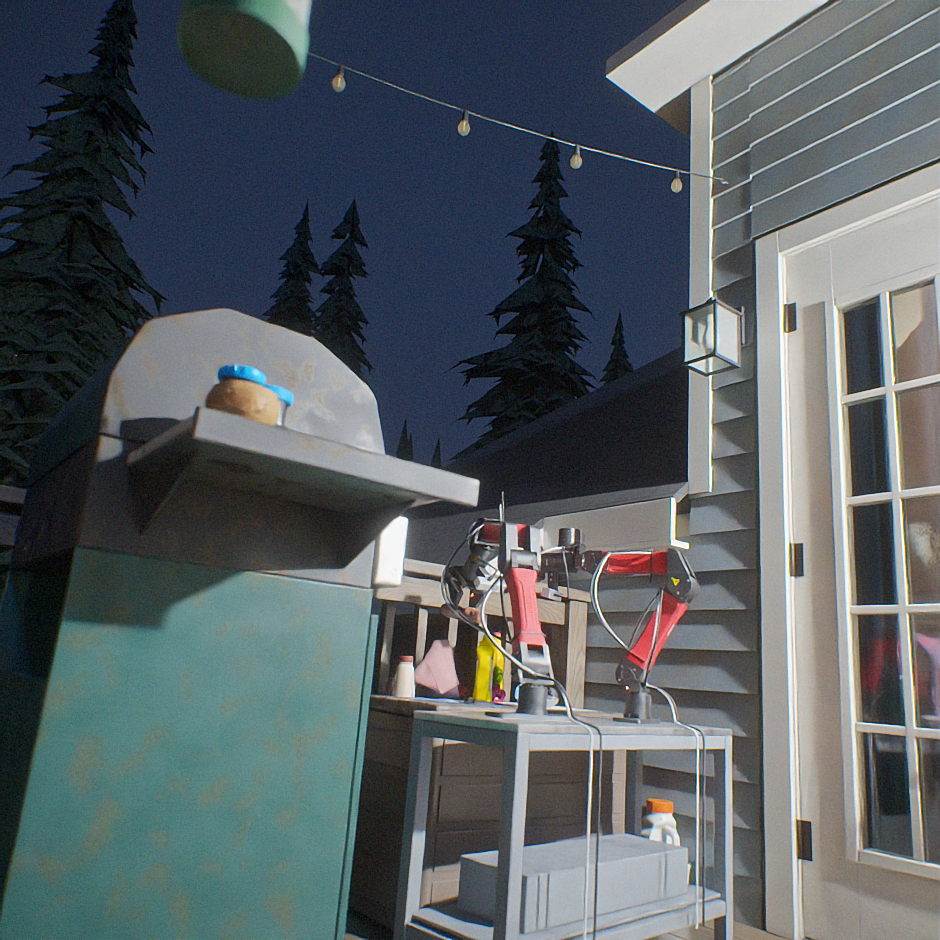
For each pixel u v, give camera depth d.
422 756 1.616
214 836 1.096
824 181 2.533
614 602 2.837
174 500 1.133
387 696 2.127
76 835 0.993
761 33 2.827
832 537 2.270
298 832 1.170
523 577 1.846
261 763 1.152
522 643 1.732
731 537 2.518
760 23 2.785
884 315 2.296
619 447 3.567
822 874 2.089
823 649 2.219
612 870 1.684
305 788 1.187
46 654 1.493
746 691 2.351
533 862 1.614
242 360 1.231
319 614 1.245
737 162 2.840
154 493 1.080
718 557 2.533
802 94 2.677
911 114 2.342
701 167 2.955
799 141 2.638
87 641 1.035
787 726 2.224
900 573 2.104
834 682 2.175
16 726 1.096
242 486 1.160
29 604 1.489
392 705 2.022
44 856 0.969
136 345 1.134
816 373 2.425
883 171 2.371
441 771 1.875
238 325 1.236
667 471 2.897
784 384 2.491
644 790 2.563
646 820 2.357
